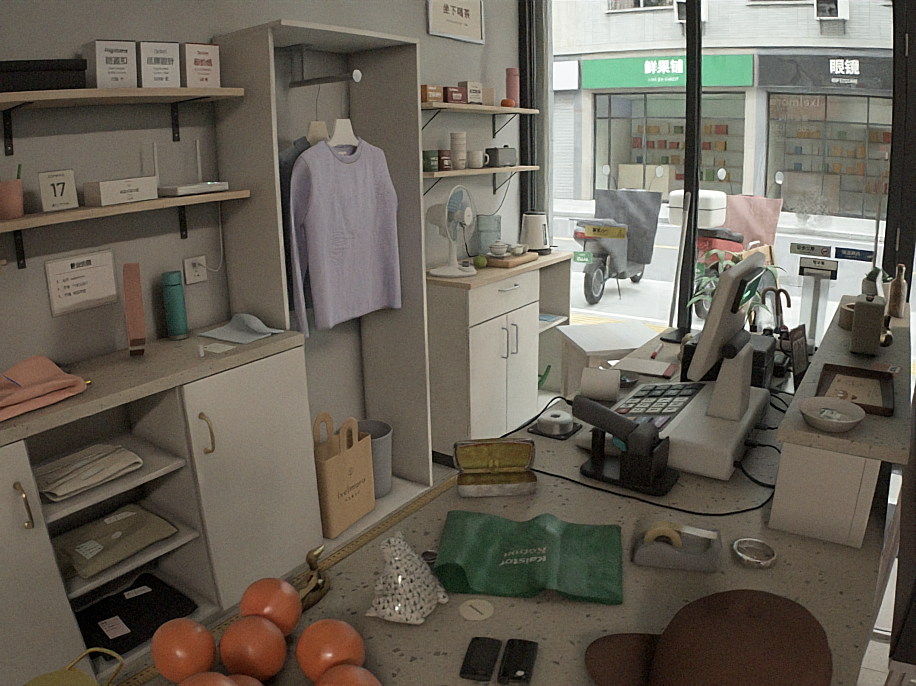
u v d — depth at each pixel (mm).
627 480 1132
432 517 1071
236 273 2297
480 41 3319
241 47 2032
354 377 2961
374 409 2999
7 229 1487
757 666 574
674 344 1958
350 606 853
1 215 1572
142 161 1992
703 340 1131
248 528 2079
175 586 2119
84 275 1888
